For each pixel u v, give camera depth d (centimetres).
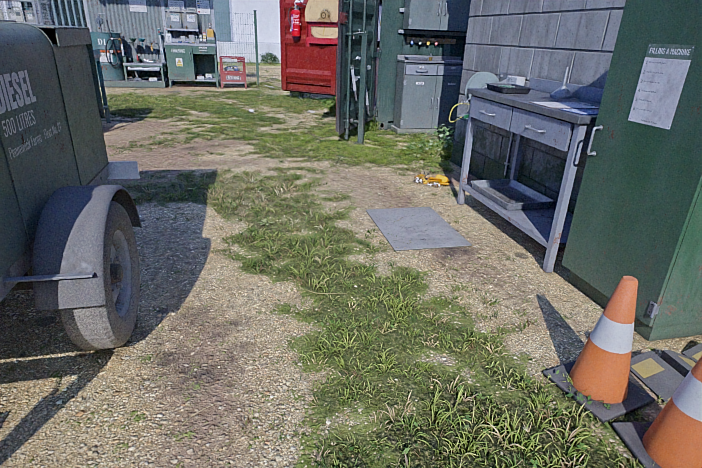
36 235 147.3
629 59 195.8
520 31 350.7
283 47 835.8
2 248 138.1
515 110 273.0
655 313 191.1
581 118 220.5
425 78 578.6
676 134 176.6
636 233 197.1
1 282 138.4
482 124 412.2
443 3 554.4
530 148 345.6
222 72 975.7
